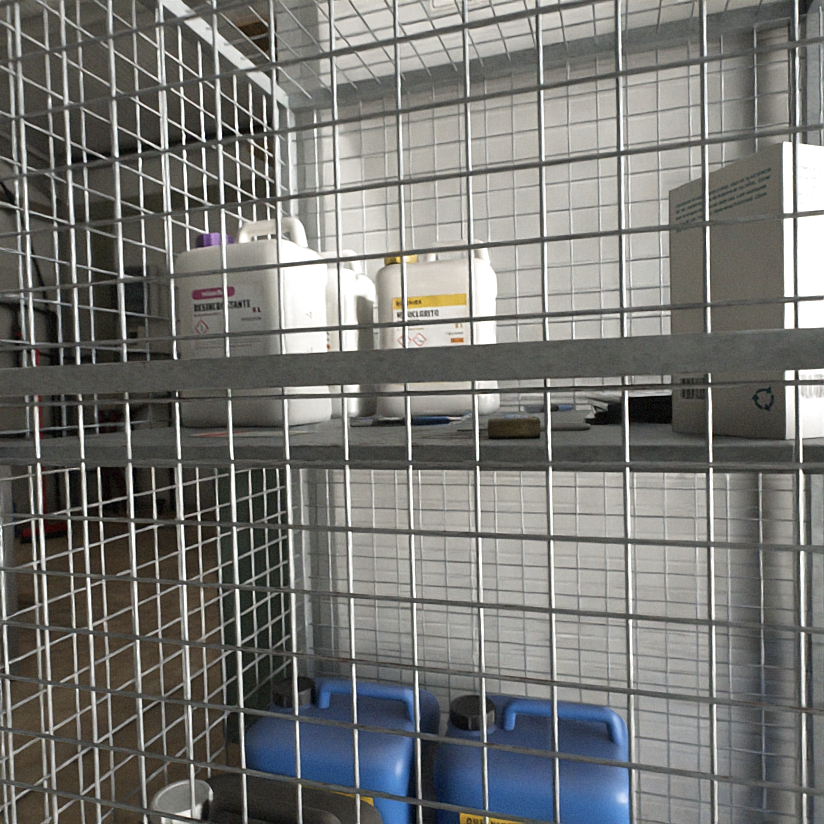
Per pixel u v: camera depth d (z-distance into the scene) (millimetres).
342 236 1323
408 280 1014
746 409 484
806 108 1018
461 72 1181
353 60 1301
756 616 1114
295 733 500
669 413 686
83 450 556
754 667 1118
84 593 3118
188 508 5336
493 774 910
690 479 1139
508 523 1240
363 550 1335
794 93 381
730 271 492
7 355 5034
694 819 1158
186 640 529
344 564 1350
